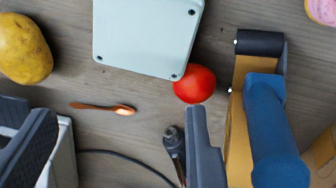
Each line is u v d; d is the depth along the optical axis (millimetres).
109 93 506
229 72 438
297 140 520
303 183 211
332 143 463
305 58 402
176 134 521
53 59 470
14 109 479
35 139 169
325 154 474
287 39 386
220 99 478
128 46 358
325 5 295
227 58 421
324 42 382
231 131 347
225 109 493
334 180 438
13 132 513
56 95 529
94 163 674
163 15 322
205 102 488
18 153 155
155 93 490
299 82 432
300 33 378
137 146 603
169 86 475
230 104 405
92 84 497
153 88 483
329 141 472
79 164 686
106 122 563
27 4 406
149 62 371
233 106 359
